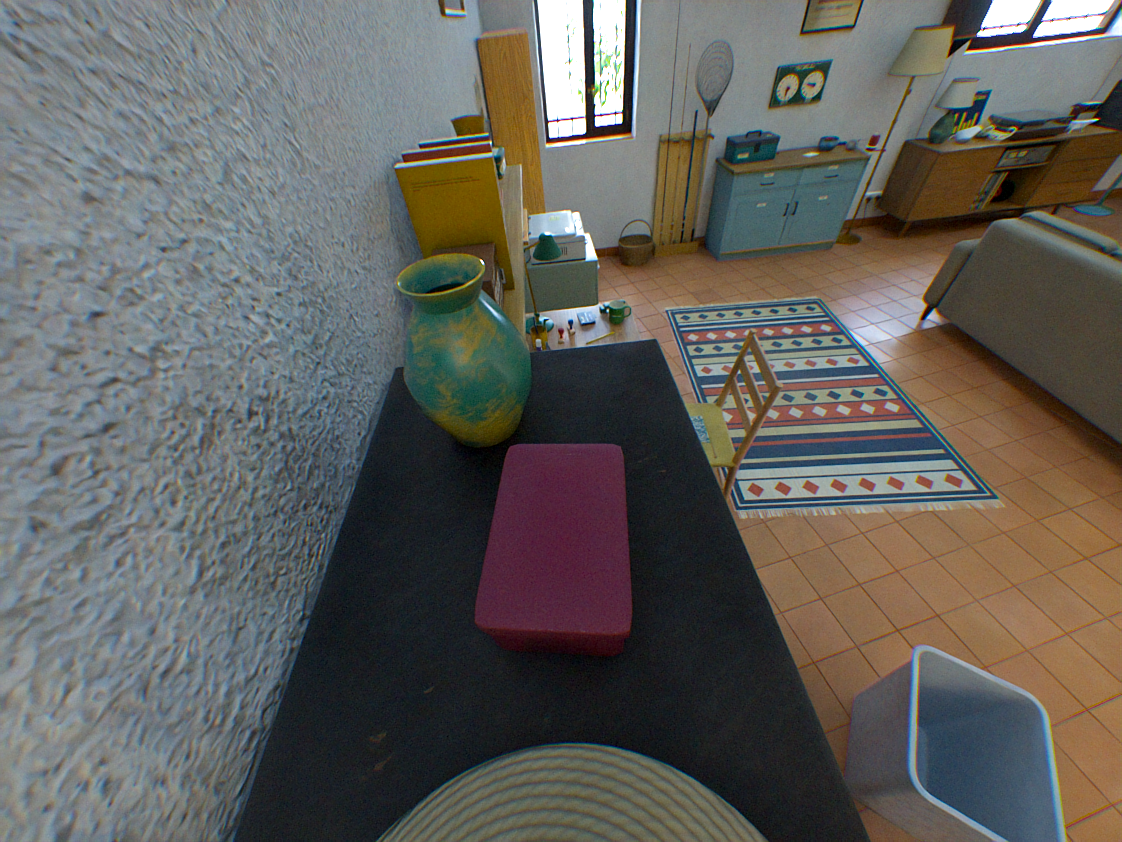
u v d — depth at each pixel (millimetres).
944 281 2840
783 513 2089
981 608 1706
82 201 245
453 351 399
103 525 238
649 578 384
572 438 516
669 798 253
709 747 294
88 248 246
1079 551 1831
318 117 530
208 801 283
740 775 283
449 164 732
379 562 420
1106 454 2162
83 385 235
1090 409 2133
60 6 245
